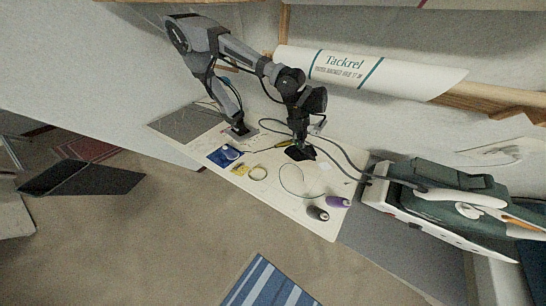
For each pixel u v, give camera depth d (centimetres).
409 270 31.9
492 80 22.8
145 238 100.0
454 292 29.5
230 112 44.6
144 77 56.0
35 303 79.0
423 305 77.9
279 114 64.8
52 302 79.2
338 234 36.7
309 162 50.4
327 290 82.0
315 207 35.1
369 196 38.7
